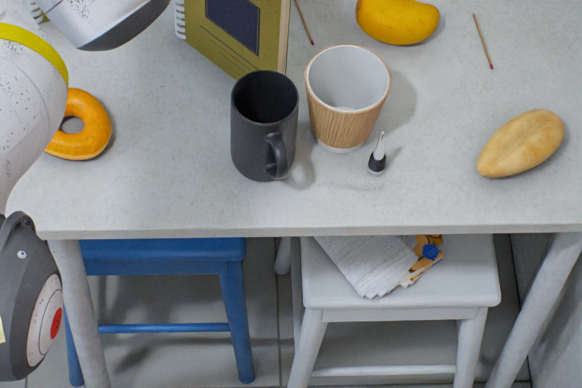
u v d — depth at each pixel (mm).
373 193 1509
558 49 1639
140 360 2187
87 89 1571
